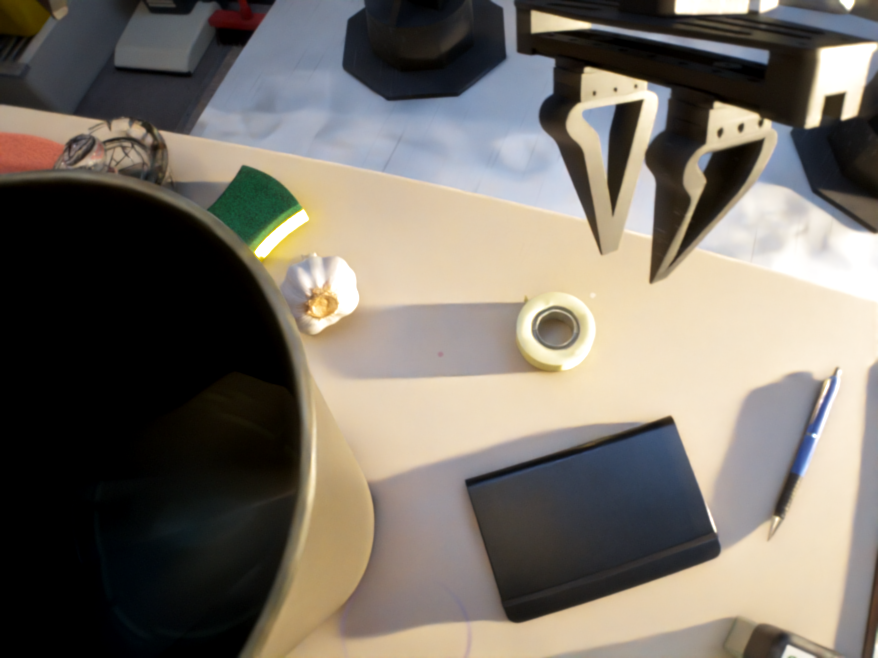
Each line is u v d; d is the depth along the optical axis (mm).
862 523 378
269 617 121
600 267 457
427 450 425
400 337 454
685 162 198
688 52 216
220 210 473
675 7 194
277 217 465
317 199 499
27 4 1541
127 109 1738
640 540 378
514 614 371
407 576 399
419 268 470
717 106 189
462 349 446
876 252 597
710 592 376
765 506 390
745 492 395
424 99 709
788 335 426
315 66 743
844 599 364
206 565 317
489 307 455
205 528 334
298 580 144
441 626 386
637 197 642
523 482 398
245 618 291
